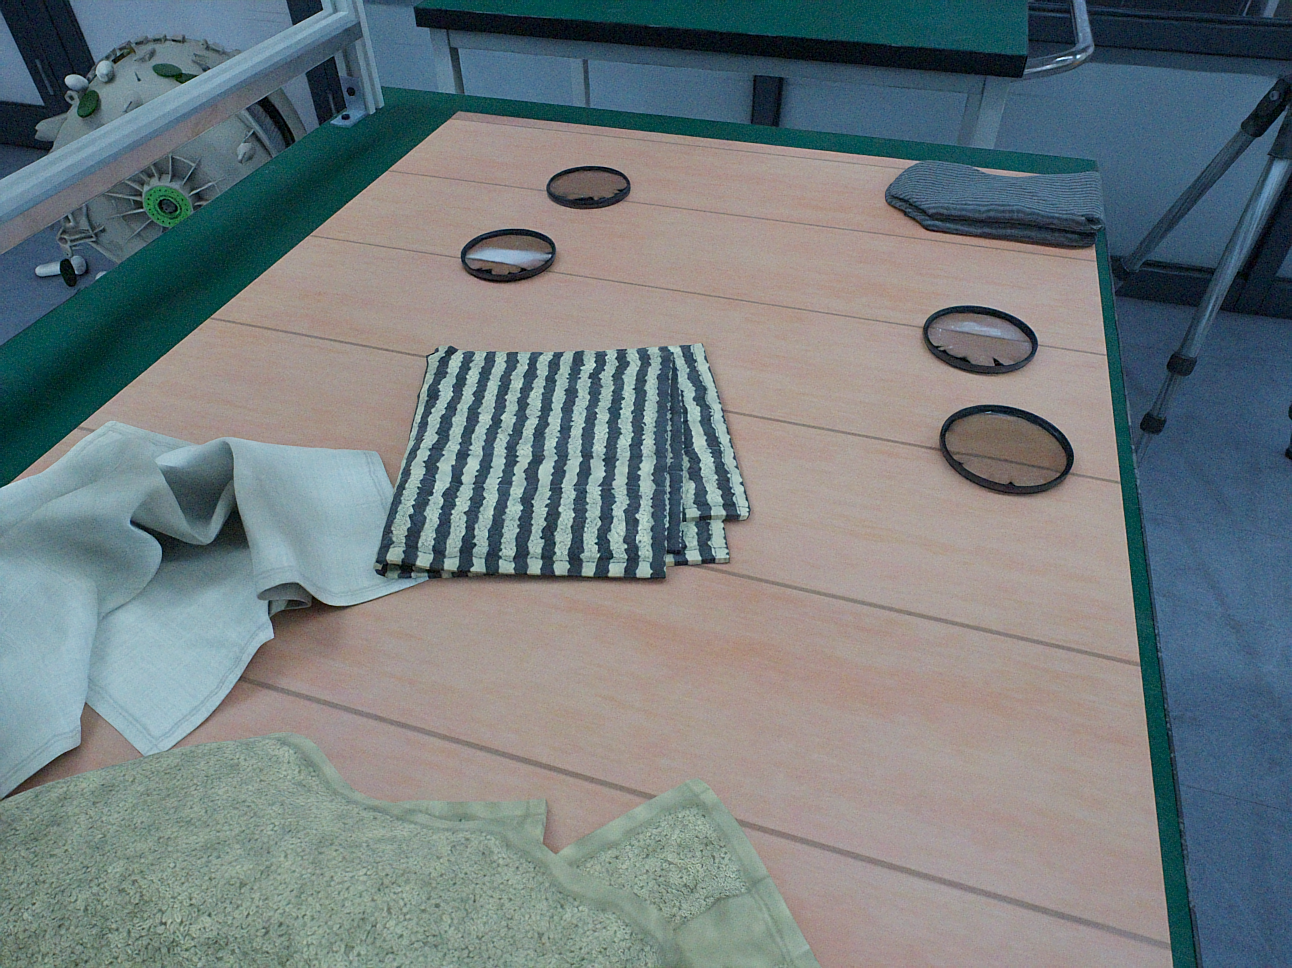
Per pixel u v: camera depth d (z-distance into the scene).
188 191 2.011
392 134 0.950
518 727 0.423
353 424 0.592
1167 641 1.424
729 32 1.185
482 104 1.008
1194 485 1.684
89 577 0.484
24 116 2.856
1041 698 0.430
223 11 2.414
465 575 0.492
